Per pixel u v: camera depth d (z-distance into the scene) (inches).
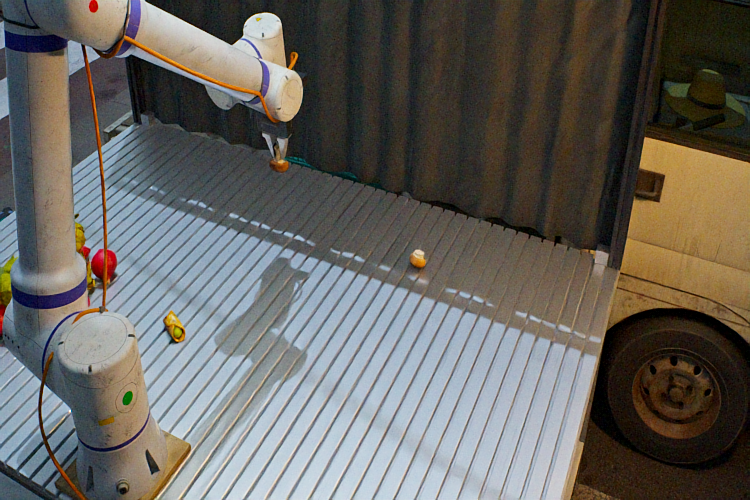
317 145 98.05
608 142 80.54
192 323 75.87
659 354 98.44
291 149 101.68
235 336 74.55
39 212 54.57
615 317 97.59
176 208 91.99
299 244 86.68
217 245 86.23
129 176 97.62
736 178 83.48
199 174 98.25
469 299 80.05
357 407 67.71
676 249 90.08
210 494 60.08
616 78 77.18
